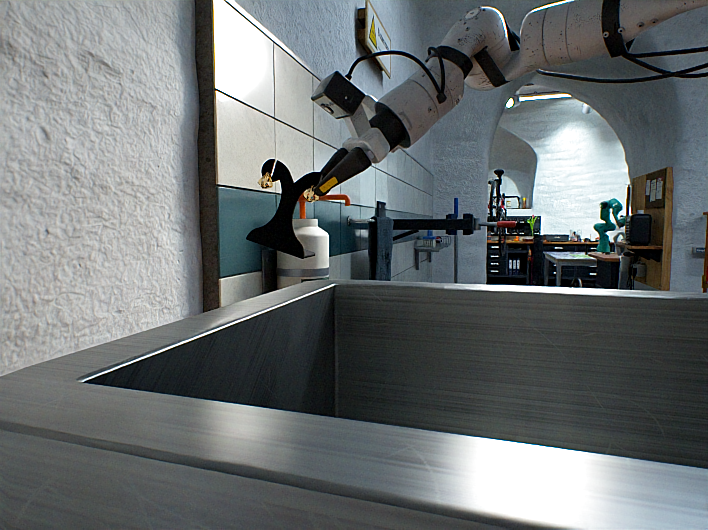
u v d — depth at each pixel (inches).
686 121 107.25
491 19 22.06
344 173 21.53
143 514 2.79
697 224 112.34
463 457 2.47
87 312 20.34
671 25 94.39
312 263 32.66
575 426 8.58
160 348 4.71
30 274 17.75
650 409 8.17
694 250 112.31
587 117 270.26
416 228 63.52
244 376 6.31
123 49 21.68
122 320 22.30
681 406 8.02
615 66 118.16
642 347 8.13
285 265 32.80
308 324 8.51
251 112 31.10
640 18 17.98
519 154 320.47
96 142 20.65
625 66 114.66
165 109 24.59
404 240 87.45
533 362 8.73
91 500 2.92
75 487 2.95
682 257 114.59
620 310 8.19
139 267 23.30
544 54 21.13
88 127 20.25
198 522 2.66
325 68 48.28
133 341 4.95
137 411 3.09
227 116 28.30
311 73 41.25
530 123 281.89
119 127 21.88
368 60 64.74
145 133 23.47
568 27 19.85
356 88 20.87
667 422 8.10
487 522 1.98
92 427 2.85
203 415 3.02
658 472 2.32
